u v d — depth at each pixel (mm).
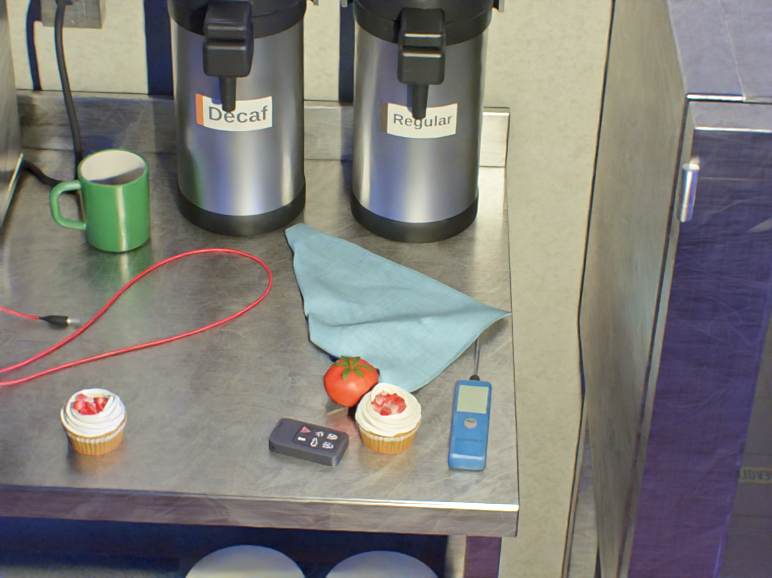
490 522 1855
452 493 1853
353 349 2016
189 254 2171
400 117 2095
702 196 1523
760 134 1485
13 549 2749
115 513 1868
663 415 1666
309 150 2331
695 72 1546
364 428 1886
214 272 2143
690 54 1571
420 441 1915
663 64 1657
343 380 1928
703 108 1508
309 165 2329
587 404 2198
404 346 2024
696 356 1624
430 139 2110
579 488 2475
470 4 2021
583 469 2455
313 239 2193
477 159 2183
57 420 1929
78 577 2705
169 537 2785
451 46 2043
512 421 1943
